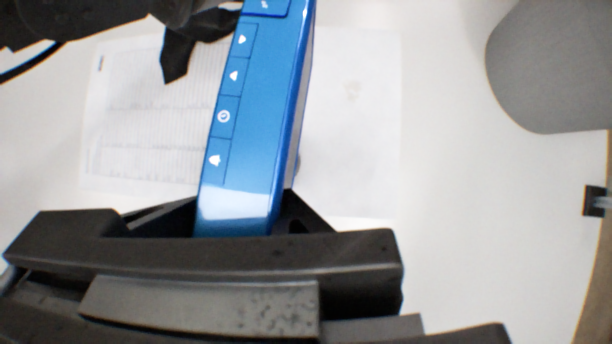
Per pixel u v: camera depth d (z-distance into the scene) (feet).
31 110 1.562
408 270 1.343
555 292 1.260
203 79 1.440
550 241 1.272
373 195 1.362
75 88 1.521
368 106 1.369
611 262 3.303
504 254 1.298
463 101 1.330
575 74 0.724
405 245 1.346
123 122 1.479
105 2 0.352
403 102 1.356
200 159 1.434
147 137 1.463
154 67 1.467
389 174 1.357
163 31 1.469
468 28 1.329
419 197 1.344
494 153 1.313
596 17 0.533
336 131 1.380
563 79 0.793
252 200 0.264
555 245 1.268
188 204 0.281
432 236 1.336
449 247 1.327
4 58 1.618
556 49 0.759
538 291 1.272
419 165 1.346
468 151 1.326
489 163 1.315
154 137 1.459
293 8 0.288
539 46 0.844
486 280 1.305
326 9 1.393
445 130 1.337
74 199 1.508
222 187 0.266
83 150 1.504
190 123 1.442
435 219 1.336
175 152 1.446
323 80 1.389
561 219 1.268
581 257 1.247
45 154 1.538
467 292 1.313
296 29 0.285
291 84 0.278
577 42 0.649
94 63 1.509
